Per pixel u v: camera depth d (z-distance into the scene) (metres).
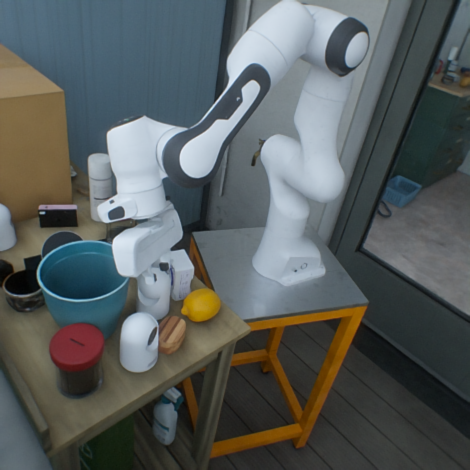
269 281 1.252
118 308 0.883
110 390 0.845
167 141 0.753
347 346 1.346
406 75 1.748
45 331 0.937
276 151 1.120
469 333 1.870
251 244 1.386
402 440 1.781
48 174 1.215
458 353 1.936
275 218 1.178
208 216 2.775
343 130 1.845
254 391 1.874
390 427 1.822
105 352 0.915
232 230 1.435
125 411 0.895
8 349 0.889
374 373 2.041
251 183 2.379
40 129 1.134
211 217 2.754
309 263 1.277
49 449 0.732
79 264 0.962
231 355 1.080
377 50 1.667
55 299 0.811
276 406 1.829
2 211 1.086
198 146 0.729
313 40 0.869
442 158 3.576
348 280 1.305
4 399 0.552
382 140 1.908
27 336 0.921
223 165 2.467
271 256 1.236
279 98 2.055
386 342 2.209
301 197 1.185
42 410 0.794
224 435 1.695
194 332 0.992
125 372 0.882
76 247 0.938
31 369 0.859
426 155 3.450
